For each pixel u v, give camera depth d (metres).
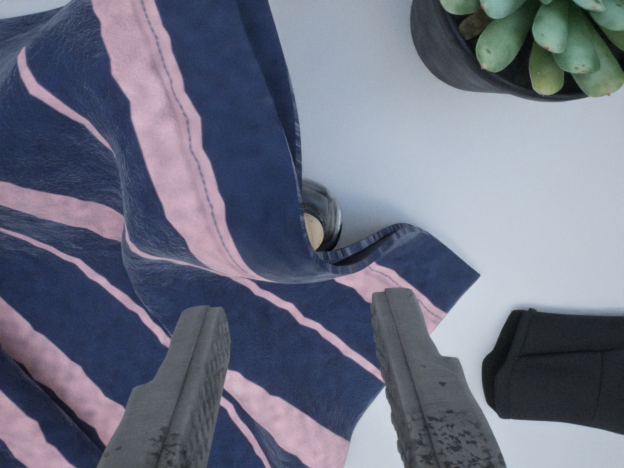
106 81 0.186
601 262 0.316
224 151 0.194
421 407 0.098
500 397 0.301
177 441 0.096
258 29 0.215
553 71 0.202
